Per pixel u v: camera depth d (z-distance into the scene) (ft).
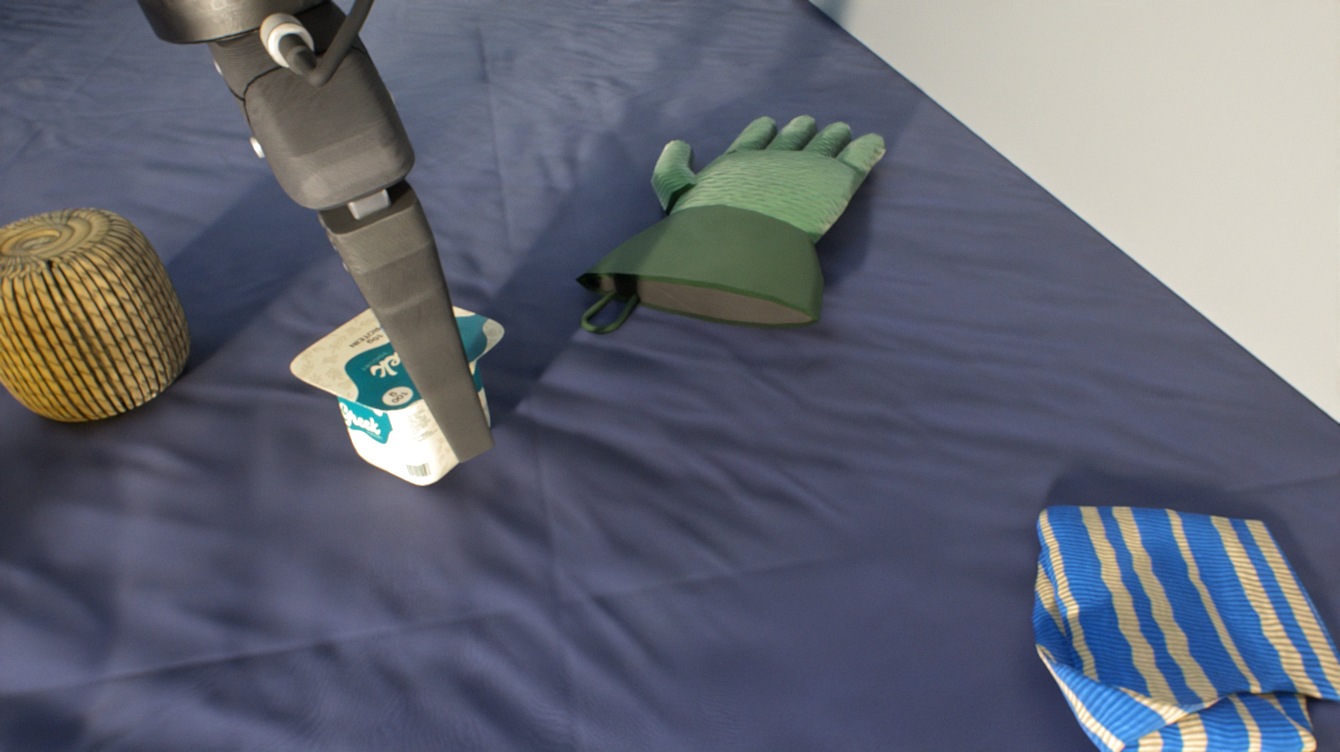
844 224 1.758
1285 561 1.046
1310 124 1.241
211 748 0.897
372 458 1.192
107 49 2.740
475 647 0.987
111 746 0.901
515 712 0.923
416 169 2.000
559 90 2.389
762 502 1.156
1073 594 0.990
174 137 2.172
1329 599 1.019
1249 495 1.152
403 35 2.807
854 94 2.326
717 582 1.053
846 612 1.016
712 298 1.476
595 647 0.984
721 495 1.168
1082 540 1.054
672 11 2.970
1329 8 1.192
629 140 2.111
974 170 1.945
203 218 1.826
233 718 0.923
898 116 2.200
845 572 1.062
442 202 1.866
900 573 1.059
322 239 1.746
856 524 1.123
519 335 1.470
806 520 1.130
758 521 1.130
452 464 1.191
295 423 1.300
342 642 0.995
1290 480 1.172
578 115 2.243
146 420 1.312
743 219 1.569
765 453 1.231
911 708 0.918
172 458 1.244
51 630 1.016
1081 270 1.603
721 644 0.984
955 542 1.096
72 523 1.148
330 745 0.897
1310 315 1.280
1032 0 1.821
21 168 2.040
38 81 2.515
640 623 1.008
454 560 1.087
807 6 2.989
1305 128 1.249
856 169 1.782
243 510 1.161
